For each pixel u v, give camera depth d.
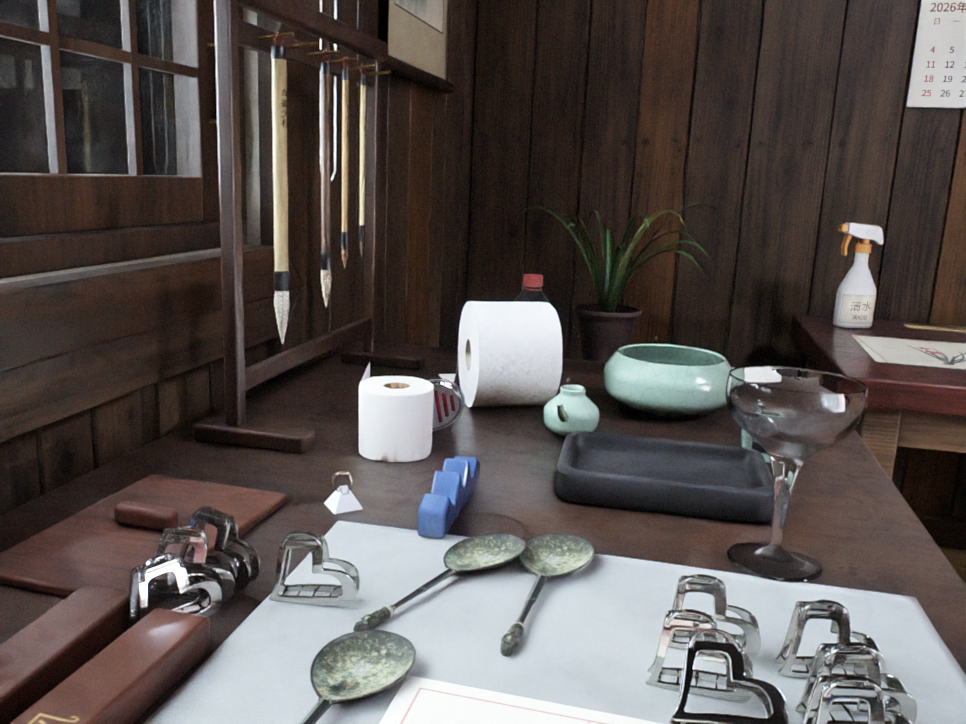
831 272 1.978
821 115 1.914
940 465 2.009
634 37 1.973
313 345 0.990
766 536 0.666
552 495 0.733
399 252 1.636
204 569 0.520
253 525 0.641
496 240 2.148
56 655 0.431
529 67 2.042
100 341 0.758
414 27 1.536
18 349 0.663
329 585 0.540
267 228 1.099
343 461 0.797
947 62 1.828
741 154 1.971
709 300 2.056
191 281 0.894
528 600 0.530
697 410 0.951
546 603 0.542
